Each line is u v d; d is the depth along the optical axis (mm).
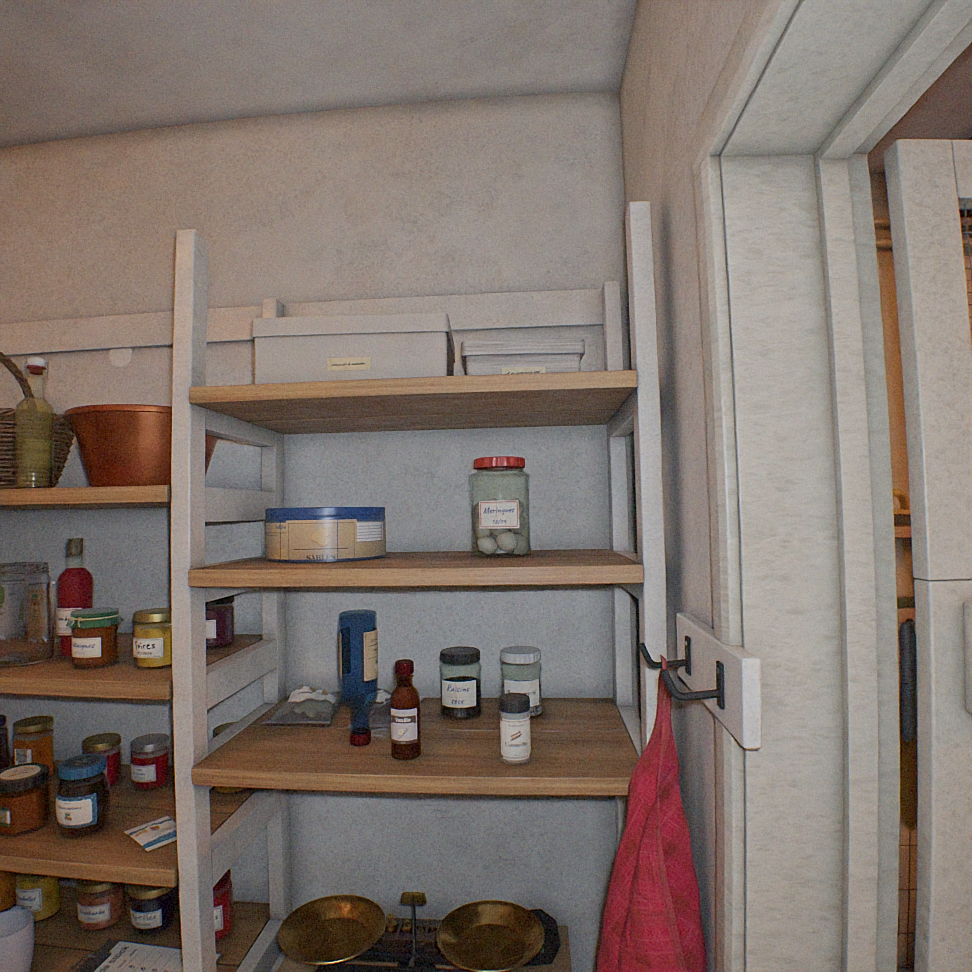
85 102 1173
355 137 1237
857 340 567
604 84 1182
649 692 800
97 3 933
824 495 576
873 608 555
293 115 1250
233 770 830
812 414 580
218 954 1012
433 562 911
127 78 1114
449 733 969
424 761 858
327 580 832
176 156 1266
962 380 539
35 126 1235
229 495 979
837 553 572
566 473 1171
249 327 1220
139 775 1080
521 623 1165
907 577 1445
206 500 907
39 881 1087
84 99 1164
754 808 567
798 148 580
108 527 1238
